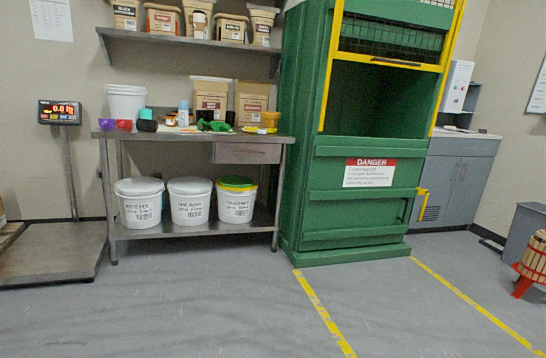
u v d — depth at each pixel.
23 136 2.010
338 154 1.872
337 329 1.551
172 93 2.186
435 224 2.688
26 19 1.809
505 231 2.575
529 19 2.369
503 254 2.365
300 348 1.418
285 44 2.161
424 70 1.879
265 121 2.062
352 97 2.487
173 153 2.335
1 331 1.368
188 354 1.337
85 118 2.079
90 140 2.135
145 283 1.774
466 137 2.443
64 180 2.175
